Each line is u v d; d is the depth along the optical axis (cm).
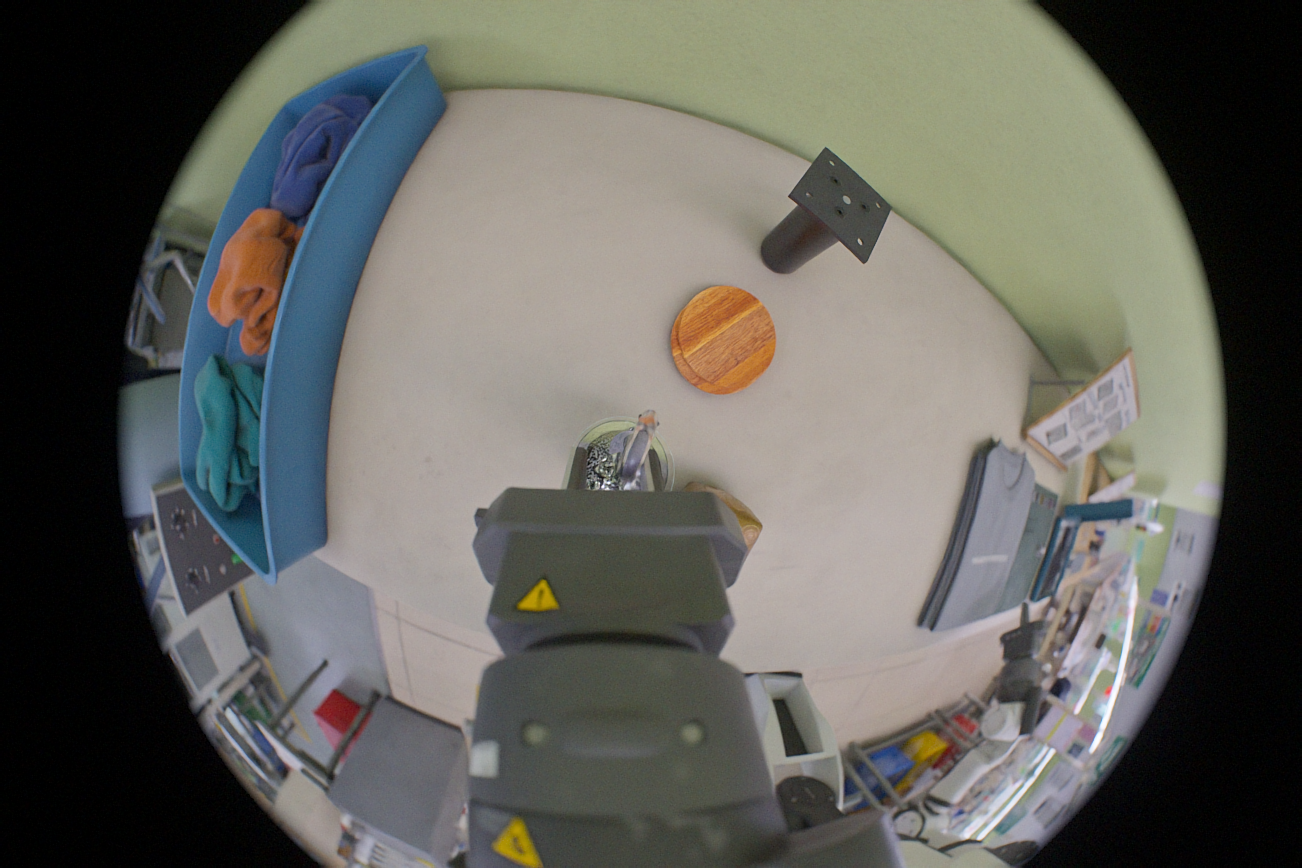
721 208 33.7
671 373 34.2
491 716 5.6
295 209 17.6
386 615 101.7
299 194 16.3
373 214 24.6
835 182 21.9
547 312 31.8
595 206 31.6
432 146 27.0
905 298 38.6
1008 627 183.8
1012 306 43.7
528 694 5.9
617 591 10.5
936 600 42.1
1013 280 37.1
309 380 22.8
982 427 43.3
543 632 8.7
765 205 34.5
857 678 143.6
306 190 16.8
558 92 29.0
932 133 21.9
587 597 10.1
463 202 28.9
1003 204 24.6
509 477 32.4
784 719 45.1
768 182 34.3
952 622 41.7
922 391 39.9
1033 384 46.5
